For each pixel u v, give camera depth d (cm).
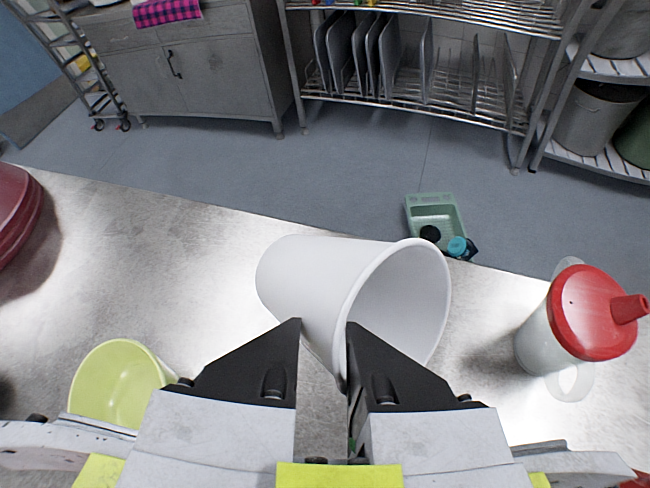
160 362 24.9
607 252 122.5
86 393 24.5
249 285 34.0
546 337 27.2
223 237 37.7
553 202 141.1
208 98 166.7
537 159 144.3
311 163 168.9
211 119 203.2
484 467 7.3
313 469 6.3
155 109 186.0
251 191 162.6
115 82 173.1
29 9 221.5
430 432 8.3
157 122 212.6
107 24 136.0
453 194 149.1
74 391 23.3
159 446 7.0
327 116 190.0
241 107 166.0
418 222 141.8
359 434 9.6
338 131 181.2
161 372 23.8
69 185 48.1
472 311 29.9
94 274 36.8
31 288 36.8
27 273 38.4
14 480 24.3
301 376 28.4
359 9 113.5
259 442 7.7
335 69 149.3
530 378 25.5
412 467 7.4
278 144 180.2
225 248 36.8
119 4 136.0
